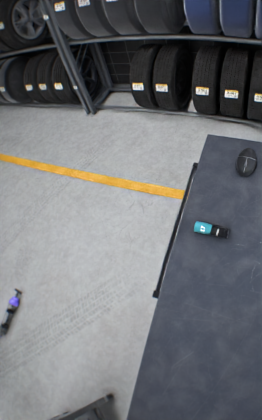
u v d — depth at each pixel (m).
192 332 0.432
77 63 1.972
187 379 0.370
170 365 0.387
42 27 1.761
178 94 2.114
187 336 0.426
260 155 0.727
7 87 2.017
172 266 0.521
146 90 1.822
